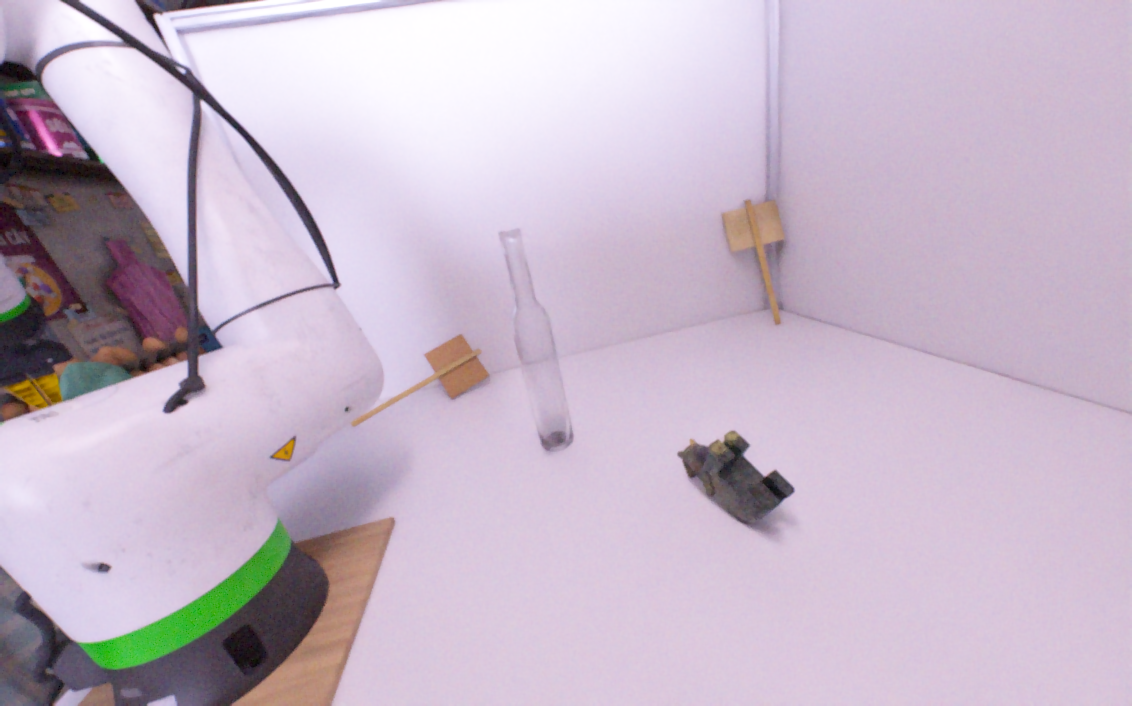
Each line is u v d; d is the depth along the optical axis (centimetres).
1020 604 28.5
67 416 26.3
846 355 69.2
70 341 123.7
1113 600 27.7
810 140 78.0
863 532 36.2
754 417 56.6
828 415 53.8
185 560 28.7
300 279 41.4
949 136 54.8
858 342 73.2
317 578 39.0
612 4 74.2
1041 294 49.1
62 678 32.0
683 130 83.8
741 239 90.3
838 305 80.7
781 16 77.9
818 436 50.1
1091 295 44.9
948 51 52.7
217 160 39.5
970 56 50.5
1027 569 30.6
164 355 96.1
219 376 33.1
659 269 92.8
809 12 71.7
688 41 78.5
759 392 62.9
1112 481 36.4
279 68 68.5
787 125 82.9
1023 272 50.4
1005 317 53.4
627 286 92.7
